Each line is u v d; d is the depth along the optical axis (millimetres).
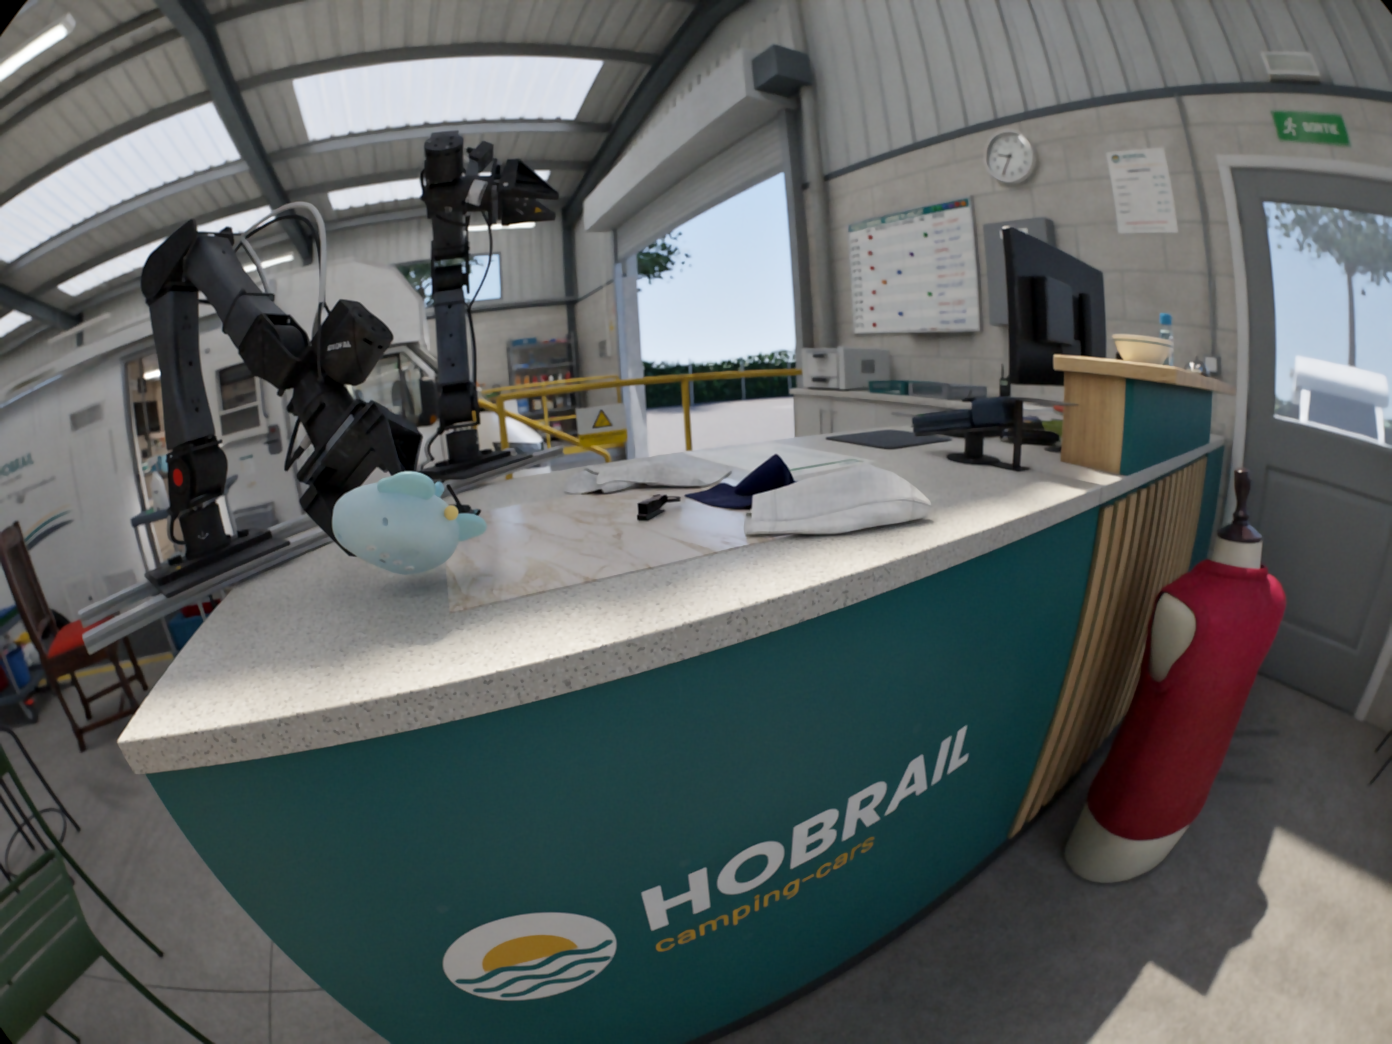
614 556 496
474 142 5410
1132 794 753
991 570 561
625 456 7589
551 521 624
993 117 1884
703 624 373
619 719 375
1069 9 1188
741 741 438
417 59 3251
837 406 2898
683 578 442
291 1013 526
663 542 527
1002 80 1726
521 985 403
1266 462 1211
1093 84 1338
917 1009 661
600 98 5056
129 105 1544
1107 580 773
